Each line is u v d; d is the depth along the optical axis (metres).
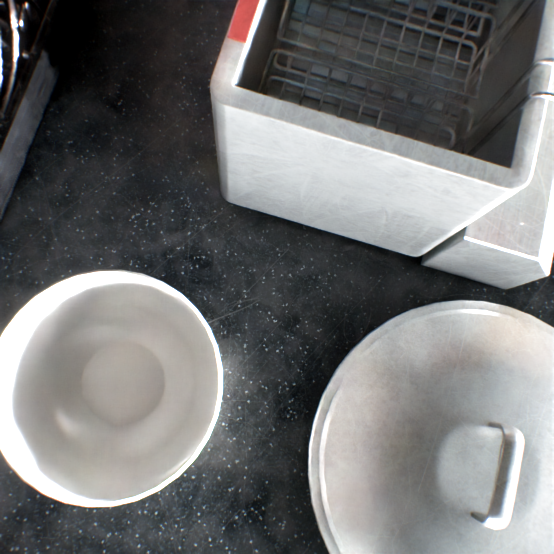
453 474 0.461
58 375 0.468
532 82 0.343
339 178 0.383
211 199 0.526
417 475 0.460
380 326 0.504
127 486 0.415
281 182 0.421
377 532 0.458
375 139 0.328
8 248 0.503
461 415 0.471
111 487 0.416
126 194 0.521
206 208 0.524
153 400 0.480
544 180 0.441
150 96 0.540
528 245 0.430
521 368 0.488
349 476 0.468
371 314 0.518
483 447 0.467
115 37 0.549
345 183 0.388
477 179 0.328
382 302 0.521
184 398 0.470
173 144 0.533
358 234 0.492
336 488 0.469
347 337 0.512
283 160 0.380
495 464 0.465
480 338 0.496
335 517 0.466
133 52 0.547
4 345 0.419
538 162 0.443
